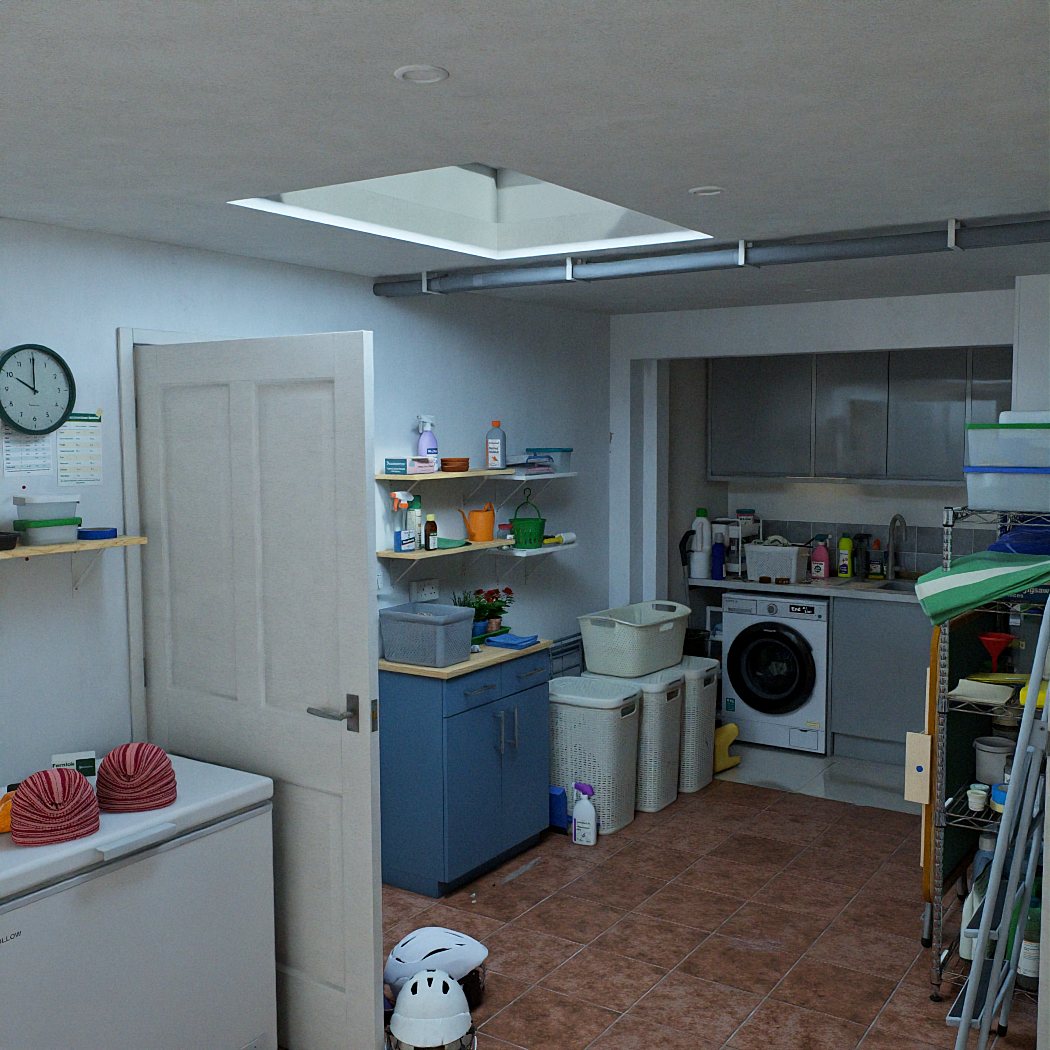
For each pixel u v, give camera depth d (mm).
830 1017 3420
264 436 3125
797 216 3091
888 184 2683
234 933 2954
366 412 2899
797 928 4025
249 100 1970
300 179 2602
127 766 2773
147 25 1600
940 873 3477
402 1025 3069
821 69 1811
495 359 5006
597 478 5810
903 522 6122
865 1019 3408
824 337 5240
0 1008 2407
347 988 3083
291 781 3154
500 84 1883
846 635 6002
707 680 5729
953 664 3756
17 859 2474
